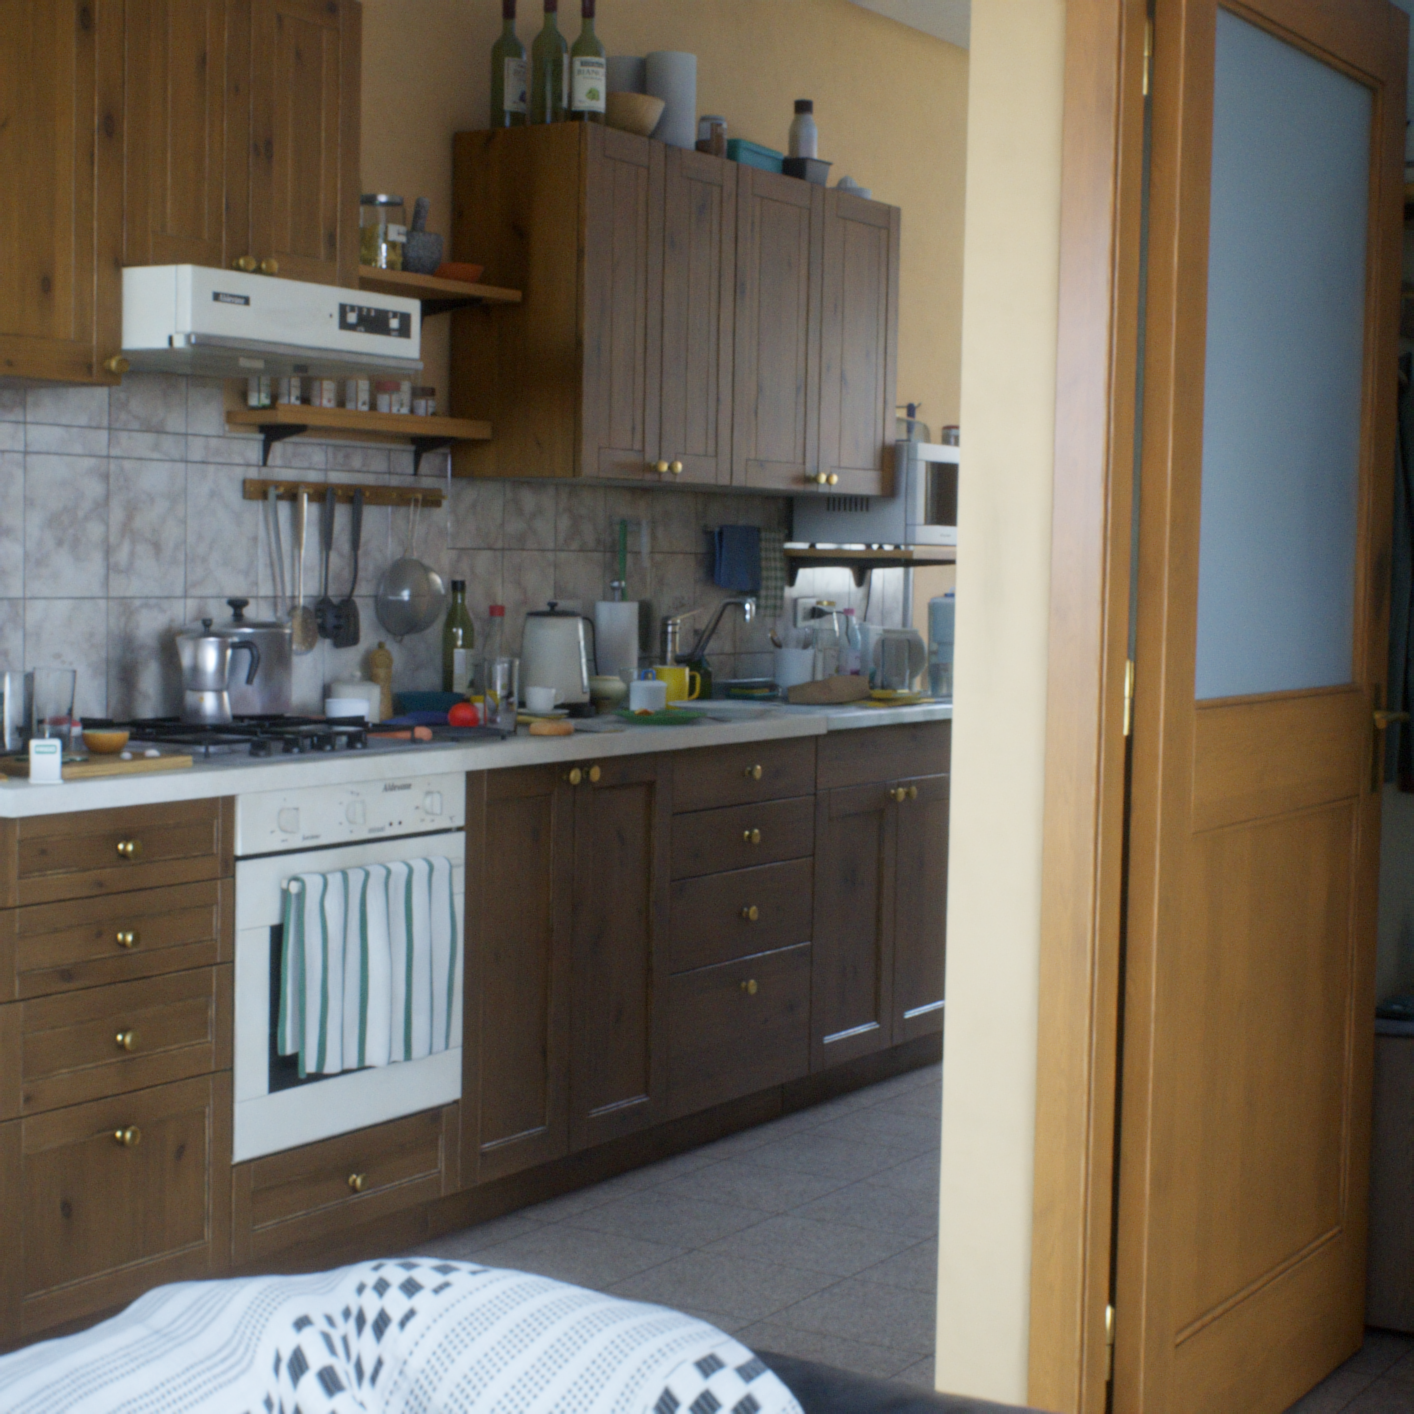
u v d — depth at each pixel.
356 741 4.377
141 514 4.667
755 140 6.471
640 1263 4.551
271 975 4.745
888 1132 5.627
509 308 5.346
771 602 6.519
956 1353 3.311
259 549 4.944
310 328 4.336
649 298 5.456
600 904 4.986
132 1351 1.845
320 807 4.239
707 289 5.657
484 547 5.563
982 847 3.264
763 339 5.874
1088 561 3.161
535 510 5.719
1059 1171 3.213
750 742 5.442
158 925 3.941
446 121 5.392
